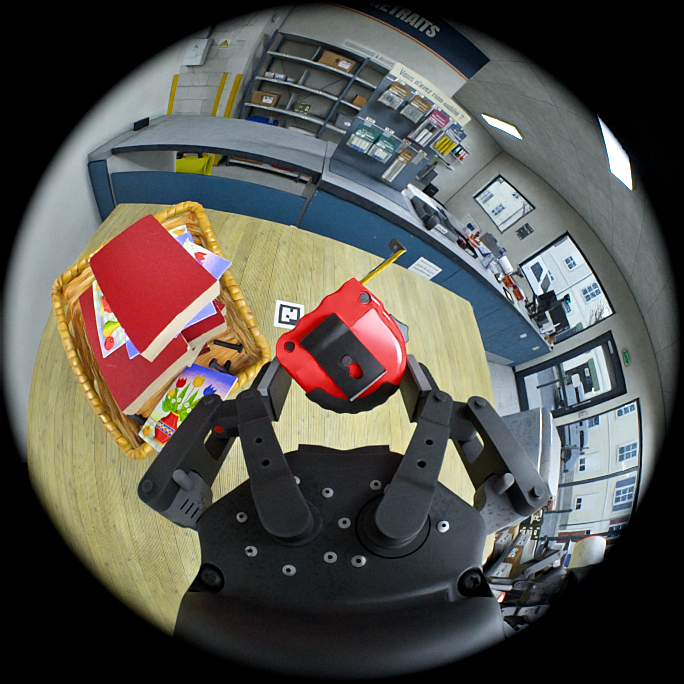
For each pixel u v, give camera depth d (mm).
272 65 714
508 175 2957
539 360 2599
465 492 483
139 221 154
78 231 298
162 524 165
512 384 2890
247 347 347
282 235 517
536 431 956
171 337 166
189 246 205
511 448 52
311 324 105
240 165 1771
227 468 274
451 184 4455
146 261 152
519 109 793
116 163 275
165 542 148
